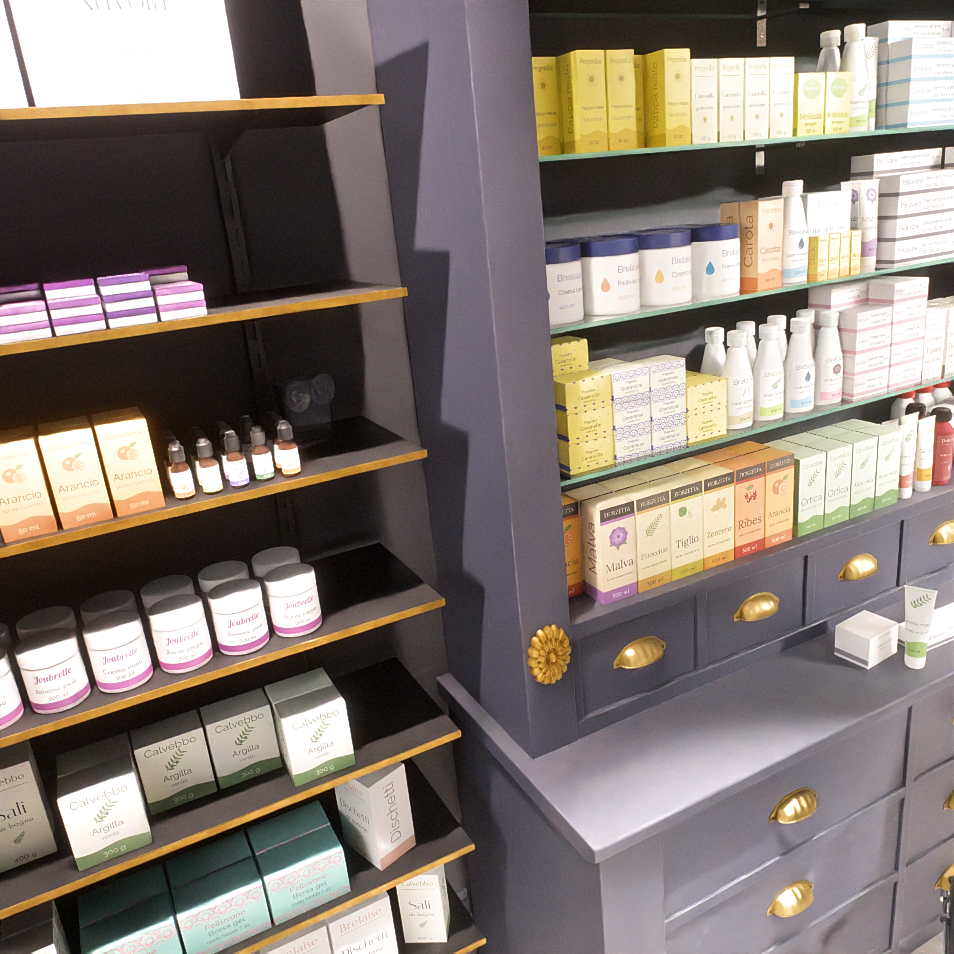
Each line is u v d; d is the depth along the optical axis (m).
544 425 1.292
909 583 1.858
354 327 1.473
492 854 1.726
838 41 1.512
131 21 0.962
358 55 1.363
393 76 1.318
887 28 1.543
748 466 1.565
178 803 1.294
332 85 1.356
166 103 0.979
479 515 1.413
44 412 1.278
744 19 1.649
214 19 1.000
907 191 1.594
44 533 1.051
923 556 1.868
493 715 1.571
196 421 1.387
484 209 1.158
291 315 1.417
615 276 1.338
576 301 1.316
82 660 1.147
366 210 1.432
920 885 1.786
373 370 1.509
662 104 1.303
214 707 1.331
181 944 1.340
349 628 1.265
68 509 1.057
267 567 1.298
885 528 1.778
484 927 1.896
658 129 1.324
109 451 1.063
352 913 1.424
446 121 1.194
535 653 1.381
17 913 1.250
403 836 1.473
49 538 1.036
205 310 1.076
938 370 1.776
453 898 1.655
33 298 1.073
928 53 1.531
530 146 1.166
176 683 1.159
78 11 0.936
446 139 1.207
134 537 1.386
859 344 1.637
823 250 1.525
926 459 1.820
